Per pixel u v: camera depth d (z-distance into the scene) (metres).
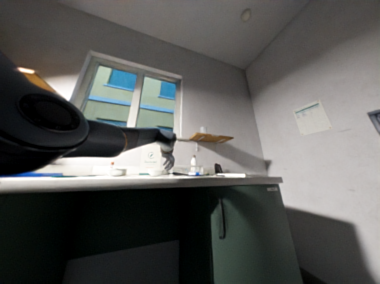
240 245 0.498
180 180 0.480
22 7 1.035
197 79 1.486
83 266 0.681
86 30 1.176
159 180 0.454
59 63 0.990
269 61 1.509
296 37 1.231
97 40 1.182
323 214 0.915
